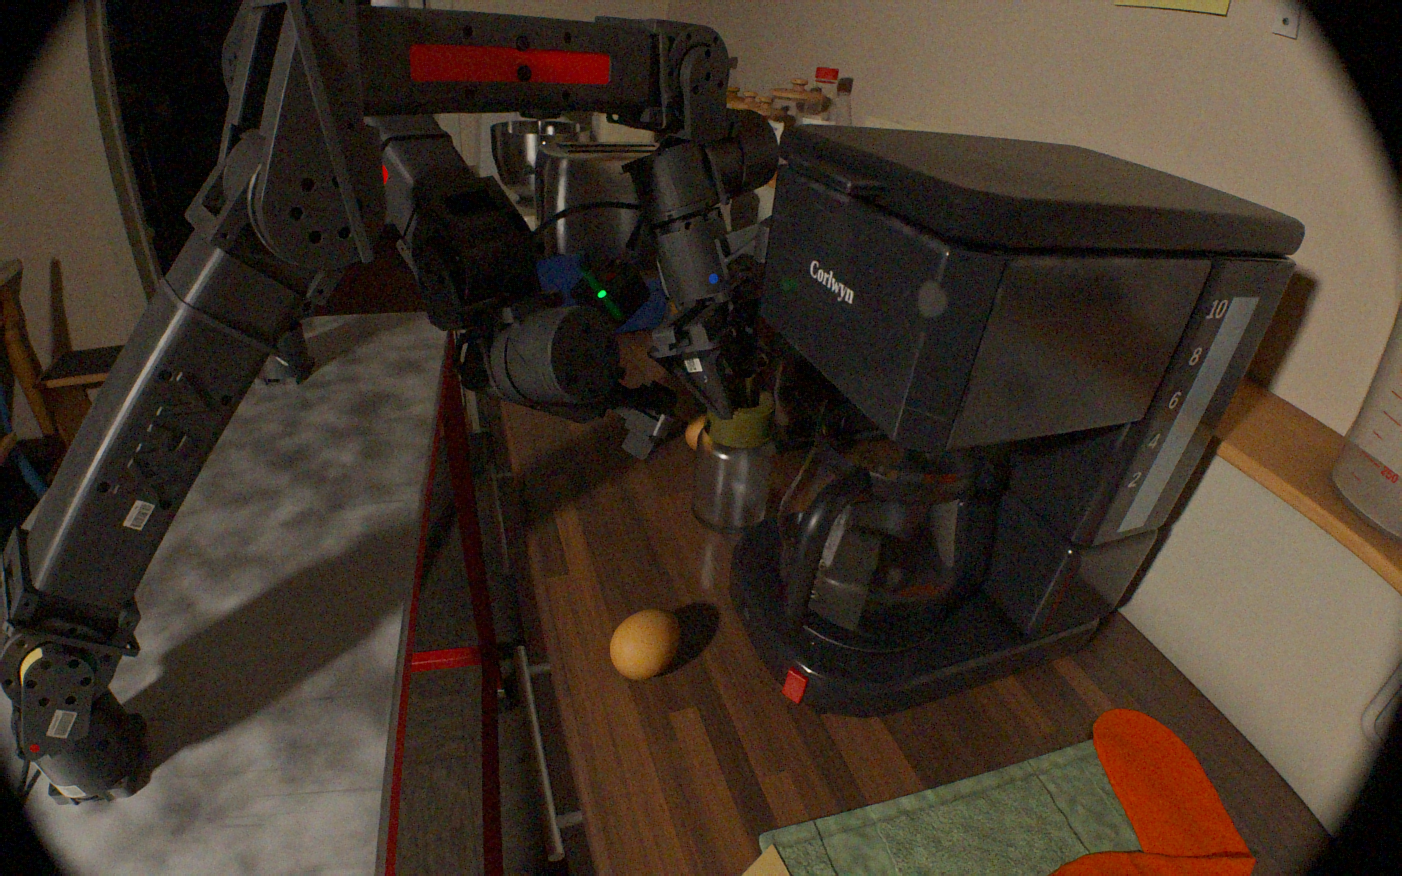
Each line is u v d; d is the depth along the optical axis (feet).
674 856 1.151
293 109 0.823
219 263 0.887
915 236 0.881
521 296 1.457
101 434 0.877
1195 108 1.729
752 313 1.766
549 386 1.316
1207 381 1.112
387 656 1.412
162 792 1.087
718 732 1.374
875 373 1.008
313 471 1.937
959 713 1.445
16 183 4.656
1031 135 2.331
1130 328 0.960
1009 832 1.198
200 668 1.327
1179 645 1.559
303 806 1.113
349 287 10.990
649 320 3.047
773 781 1.288
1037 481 1.368
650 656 1.395
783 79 4.008
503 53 1.053
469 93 1.054
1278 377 1.631
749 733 1.376
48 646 0.881
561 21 1.106
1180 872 1.100
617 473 2.118
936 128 2.597
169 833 1.026
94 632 0.936
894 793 1.277
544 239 3.574
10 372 5.442
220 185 0.950
